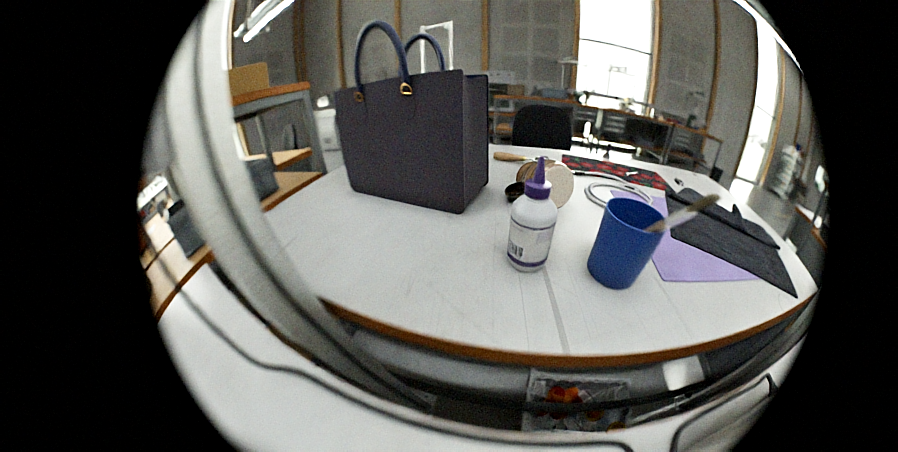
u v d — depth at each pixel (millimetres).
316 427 90
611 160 742
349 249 305
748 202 2129
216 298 162
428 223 373
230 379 82
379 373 309
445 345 202
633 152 4018
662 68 2876
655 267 265
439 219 384
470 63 3703
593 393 584
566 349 179
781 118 1816
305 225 357
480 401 515
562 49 3242
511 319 214
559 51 3276
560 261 291
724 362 356
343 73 4052
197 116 57
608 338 183
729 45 1864
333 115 3661
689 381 511
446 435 109
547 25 3041
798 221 485
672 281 235
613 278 231
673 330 172
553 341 189
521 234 245
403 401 391
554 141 1252
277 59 3091
